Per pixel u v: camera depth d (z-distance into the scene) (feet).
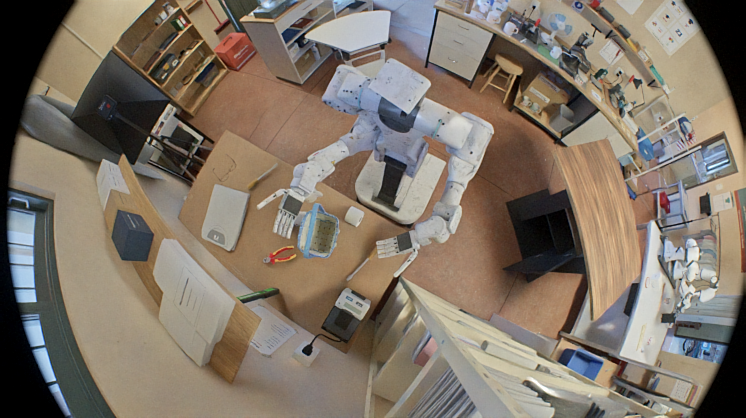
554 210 4.443
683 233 3.514
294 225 3.206
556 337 5.365
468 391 0.800
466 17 4.203
